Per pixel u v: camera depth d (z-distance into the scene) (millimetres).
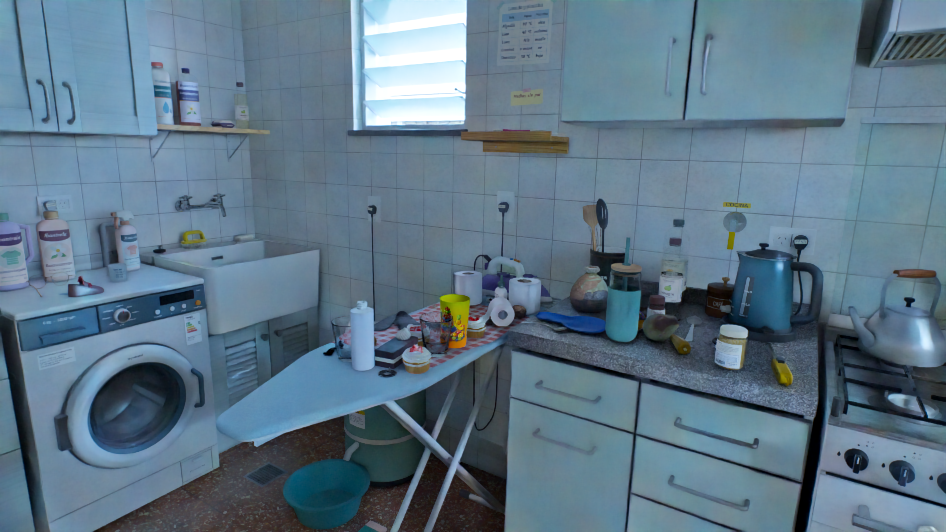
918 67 1323
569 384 1351
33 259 2082
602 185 1810
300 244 2715
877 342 1253
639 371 1223
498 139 1815
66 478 1768
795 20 1174
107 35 1945
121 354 1833
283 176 2700
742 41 1235
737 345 1138
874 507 1004
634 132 1723
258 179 2814
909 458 968
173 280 2041
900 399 1117
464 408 2302
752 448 1100
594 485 1359
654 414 1242
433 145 2164
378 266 2442
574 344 1304
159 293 1947
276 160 2709
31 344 1633
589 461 1356
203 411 2160
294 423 1003
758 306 1352
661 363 1195
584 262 1891
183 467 2120
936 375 1266
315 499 2078
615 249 1756
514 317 1648
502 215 2013
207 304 2164
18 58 1739
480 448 2290
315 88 2475
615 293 1298
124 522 1933
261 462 2324
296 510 1917
